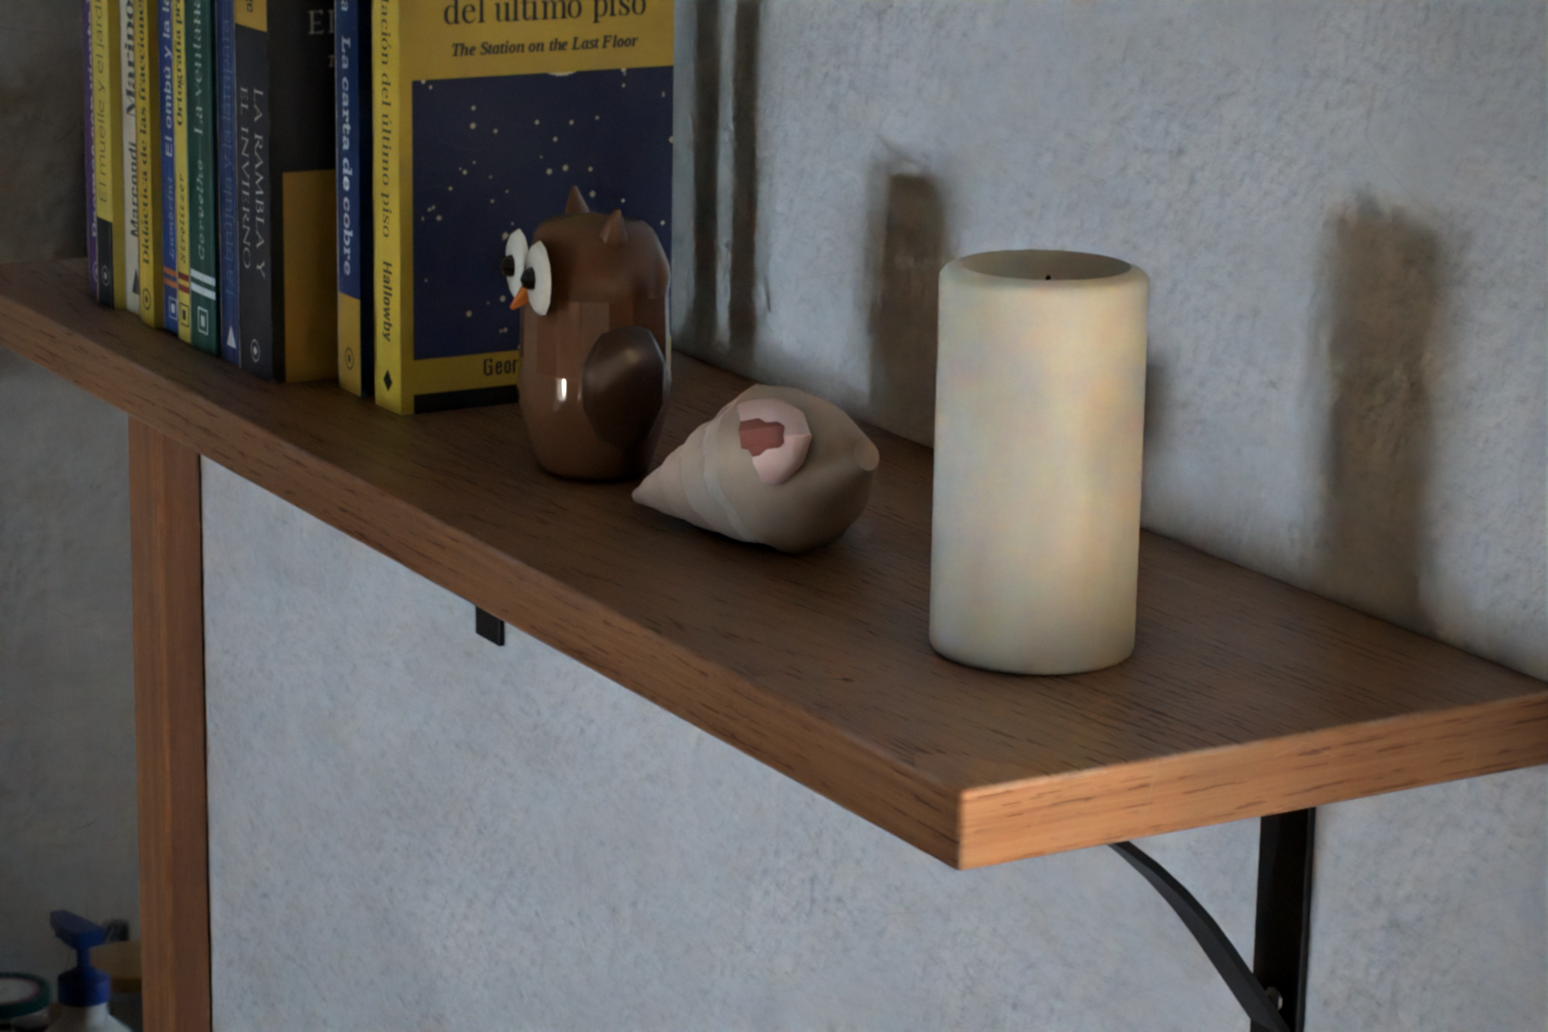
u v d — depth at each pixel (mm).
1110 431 1034
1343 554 1126
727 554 1168
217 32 1413
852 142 1345
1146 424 1207
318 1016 1878
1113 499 1040
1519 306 1046
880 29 1321
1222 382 1169
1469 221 1060
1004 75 1256
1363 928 1136
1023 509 1034
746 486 1147
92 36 1521
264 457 1325
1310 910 1158
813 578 1142
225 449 1357
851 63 1340
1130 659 1063
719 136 1429
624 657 1099
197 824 1979
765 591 1127
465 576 1189
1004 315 1023
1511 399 1053
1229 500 1172
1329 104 1109
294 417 1345
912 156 1311
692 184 1451
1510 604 1062
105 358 1456
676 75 1453
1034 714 1010
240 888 1953
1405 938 1119
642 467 1263
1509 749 1037
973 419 1035
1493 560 1067
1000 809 953
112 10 1503
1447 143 1065
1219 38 1151
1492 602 1069
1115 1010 1258
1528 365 1045
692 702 1066
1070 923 1276
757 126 1403
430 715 1719
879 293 1340
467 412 1357
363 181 1361
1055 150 1235
